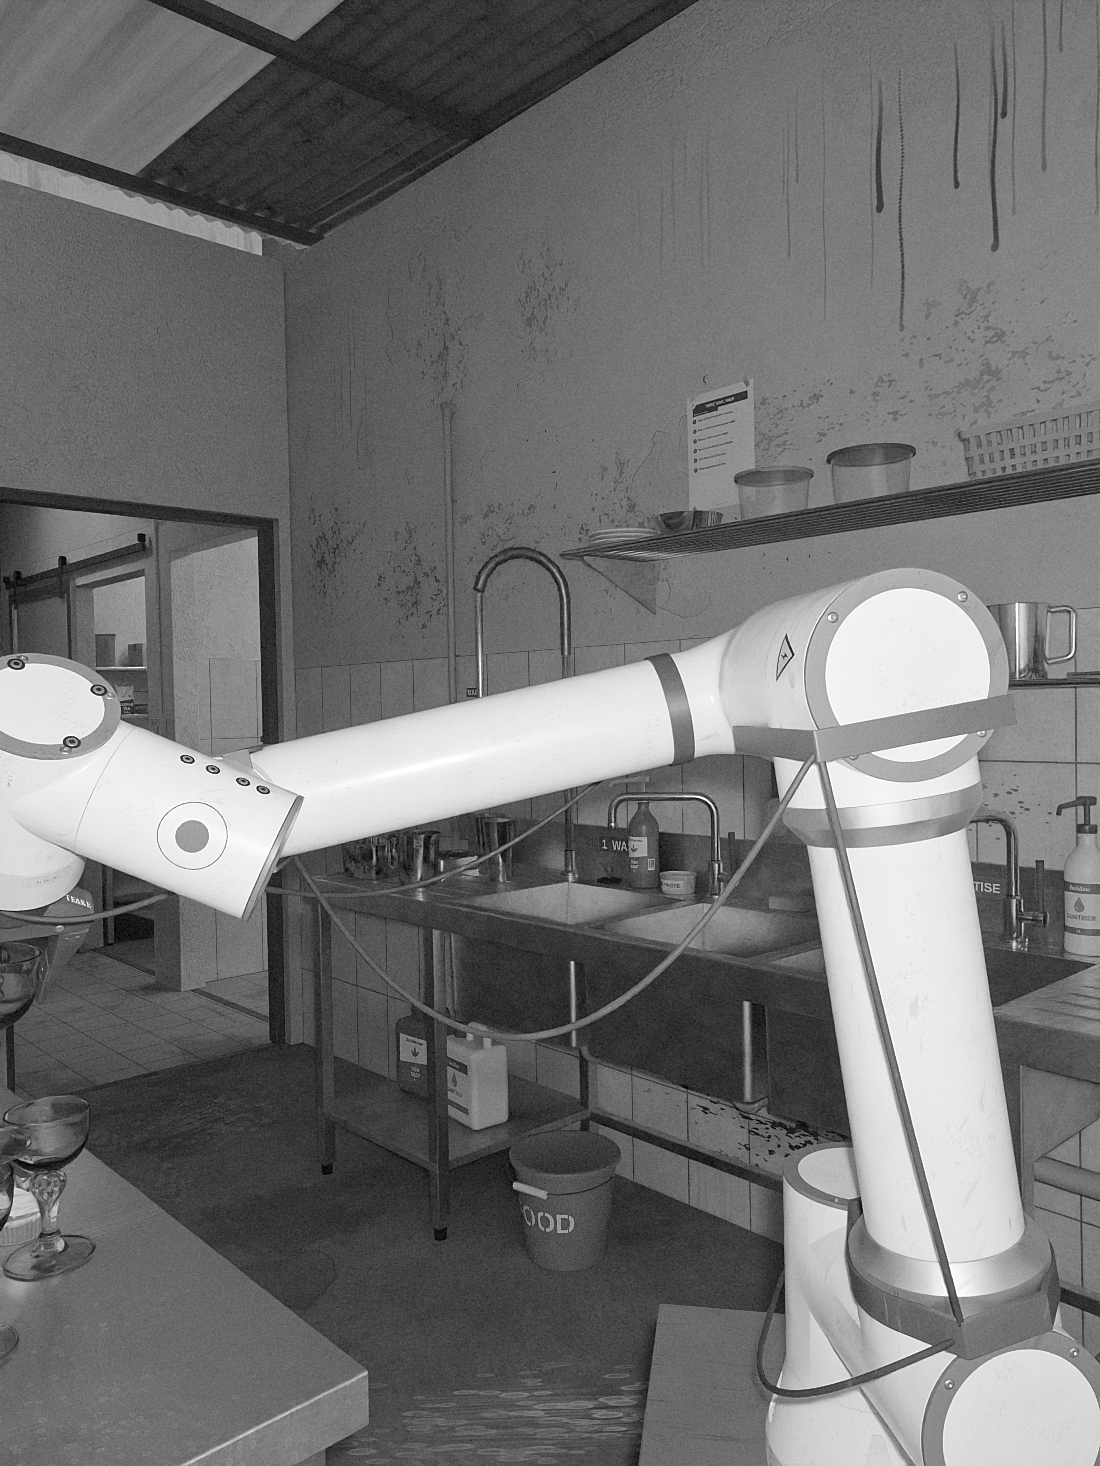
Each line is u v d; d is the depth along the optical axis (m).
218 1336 0.931
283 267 4.333
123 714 8.009
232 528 4.706
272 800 0.620
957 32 2.278
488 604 3.454
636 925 2.473
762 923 2.506
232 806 0.607
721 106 2.727
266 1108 3.669
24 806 0.590
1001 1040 1.624
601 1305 2.430
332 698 4.149
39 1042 4.467
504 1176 3.102
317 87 3.255
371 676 3.948
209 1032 4.553
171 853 0.598
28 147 3.570
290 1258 2.662
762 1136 2.717
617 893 2.846
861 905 0.621
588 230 3.080
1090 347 2.100
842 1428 0.758
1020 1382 0.609
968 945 0.621
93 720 0.601
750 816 2.717
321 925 3.111
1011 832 2.144
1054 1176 2.050
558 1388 2.140
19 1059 4.252
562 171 3.150
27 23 2.940
